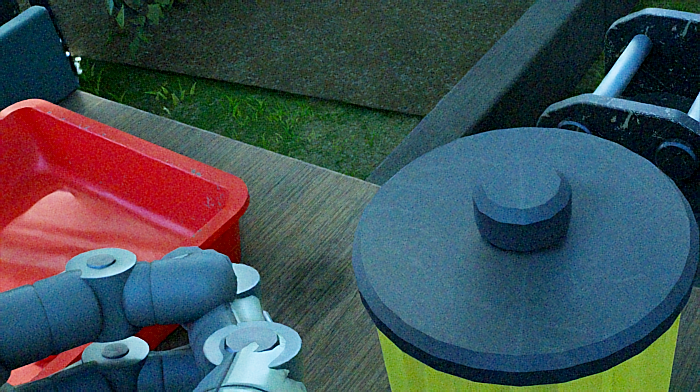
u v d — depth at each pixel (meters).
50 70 0.573
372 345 0.370
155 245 0.444
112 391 0.184
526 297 0.221
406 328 0.221
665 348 0.230
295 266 0.418
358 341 0.374
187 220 0.441
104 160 0.469
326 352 0.372
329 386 0.357
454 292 0.227
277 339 0.167
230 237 0.400
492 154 0.270
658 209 0.237
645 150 0.976
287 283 0.410
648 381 0.238
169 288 0.180
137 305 0.179
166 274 0.181
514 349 0.208
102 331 0.180
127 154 0.449
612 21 2.099
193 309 0.182
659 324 0.209
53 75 0.576
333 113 2.051
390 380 0.280
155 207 0.457
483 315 0.219
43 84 0.571
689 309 0.353
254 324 0.175
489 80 1.688
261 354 0.162
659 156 0.951
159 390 0.187
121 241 0.451
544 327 0.212
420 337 0.218
